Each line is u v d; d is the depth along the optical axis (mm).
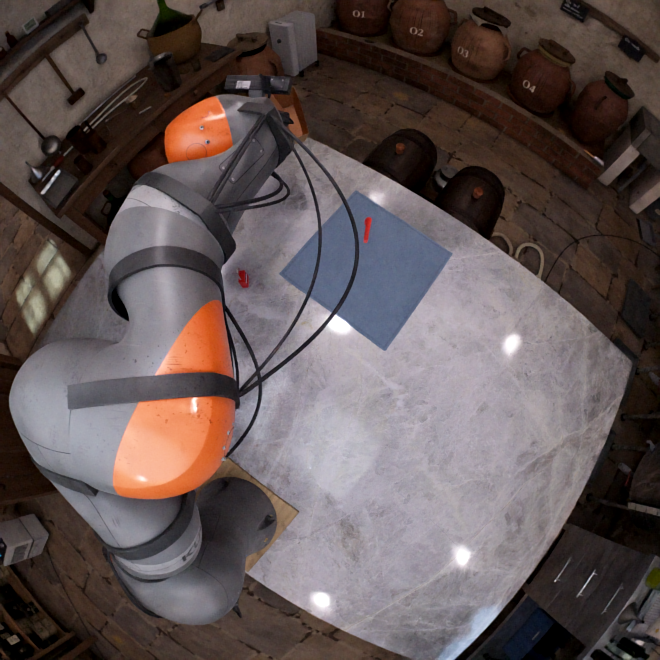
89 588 1334
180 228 260
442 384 851
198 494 766
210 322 253
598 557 947
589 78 1684
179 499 302
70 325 909
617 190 2126
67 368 184
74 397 173
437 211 994
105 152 1196
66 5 610
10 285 1962
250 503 695
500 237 1976
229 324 903
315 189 1019
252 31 1860
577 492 744
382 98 2345
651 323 1796
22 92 833
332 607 683
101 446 172
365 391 851
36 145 1125
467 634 631
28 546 1171
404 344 882
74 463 168
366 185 1021
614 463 1548
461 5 1842
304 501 774
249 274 942
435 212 992
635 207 2023
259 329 898
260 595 1412
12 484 933
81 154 1093
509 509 748
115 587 1364
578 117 1800
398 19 1925
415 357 872
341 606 683
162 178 264
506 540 721
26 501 1485
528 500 751
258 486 775
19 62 689
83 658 930
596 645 523
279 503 763
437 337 886
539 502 747
